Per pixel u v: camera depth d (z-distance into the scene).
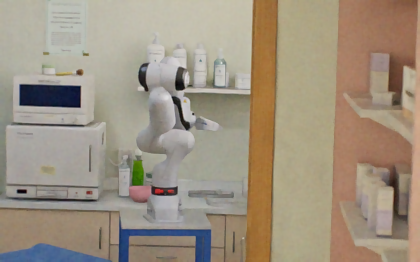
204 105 6.356
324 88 3.427
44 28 6.334
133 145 6.389
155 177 5.505
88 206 5.974
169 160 5.477
